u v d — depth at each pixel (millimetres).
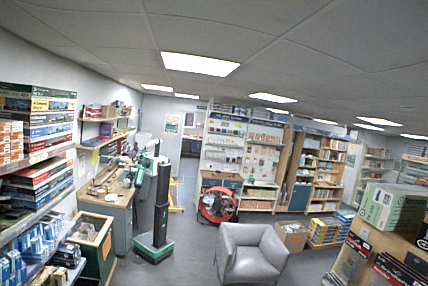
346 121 4149
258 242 2471
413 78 819
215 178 4152
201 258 2769
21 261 811
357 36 597
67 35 973
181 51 1295
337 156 4821
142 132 5843
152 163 2367
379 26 506
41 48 1202
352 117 3131
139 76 2599
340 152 4833
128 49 1314
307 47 847
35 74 1199
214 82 2452
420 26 481
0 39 924
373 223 450
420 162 4111
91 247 1591
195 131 9965
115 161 3839
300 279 2385
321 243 3134
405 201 411
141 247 2501
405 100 1211
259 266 2056
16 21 821
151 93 5642
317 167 4899
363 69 893
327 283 532
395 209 410
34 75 1190
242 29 812
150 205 4225
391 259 374
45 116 945
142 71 2200
